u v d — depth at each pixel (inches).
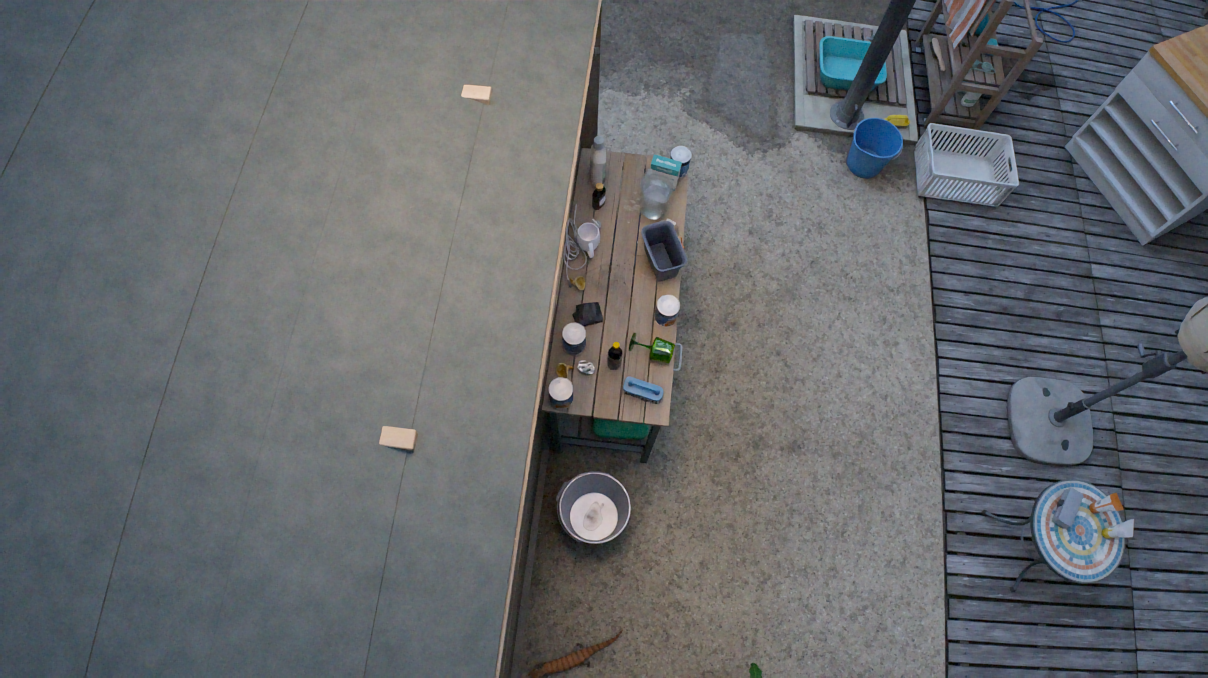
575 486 127.54
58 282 49.76
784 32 178.13
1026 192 161.69
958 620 126.87
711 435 139.33
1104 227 158.82
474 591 51.74
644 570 129.79
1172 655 123.94
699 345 146.17
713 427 139.92
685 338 146.68
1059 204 160.75
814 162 163.37
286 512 49.66
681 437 139.08
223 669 45.19
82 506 45.70
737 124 166.85
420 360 56.10
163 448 48.60
